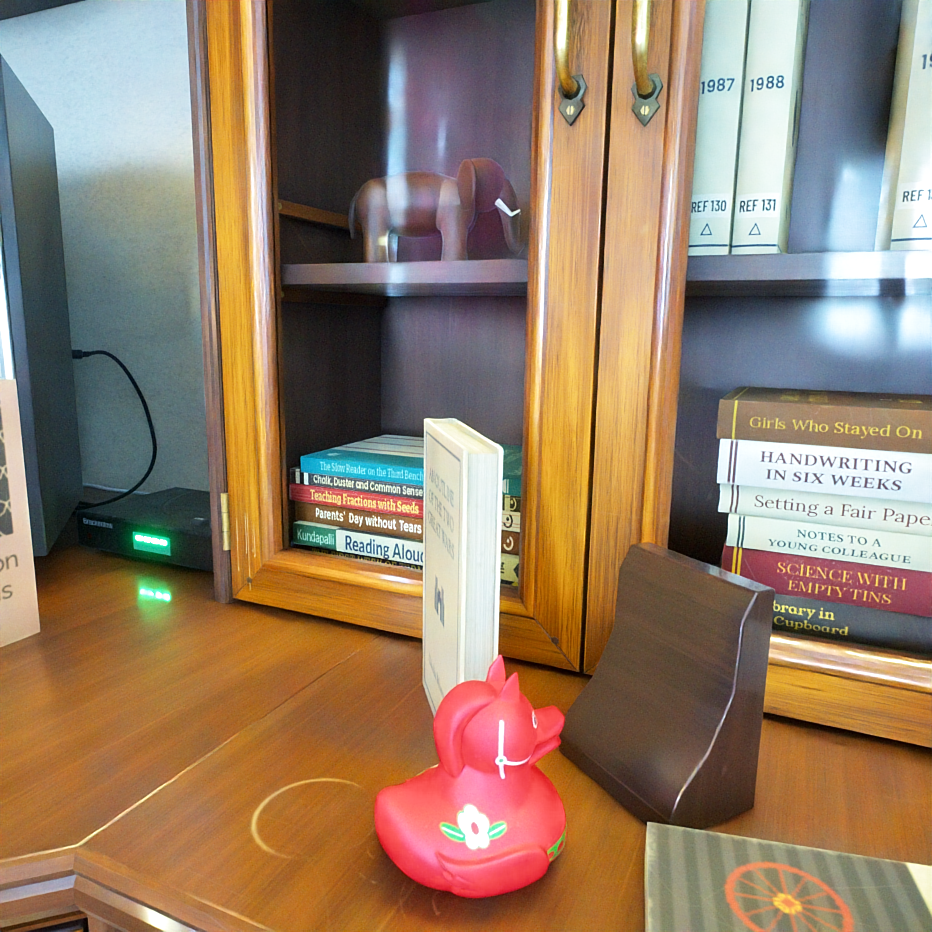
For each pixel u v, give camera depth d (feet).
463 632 1.254
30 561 1.882
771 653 1.515
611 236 1.520
